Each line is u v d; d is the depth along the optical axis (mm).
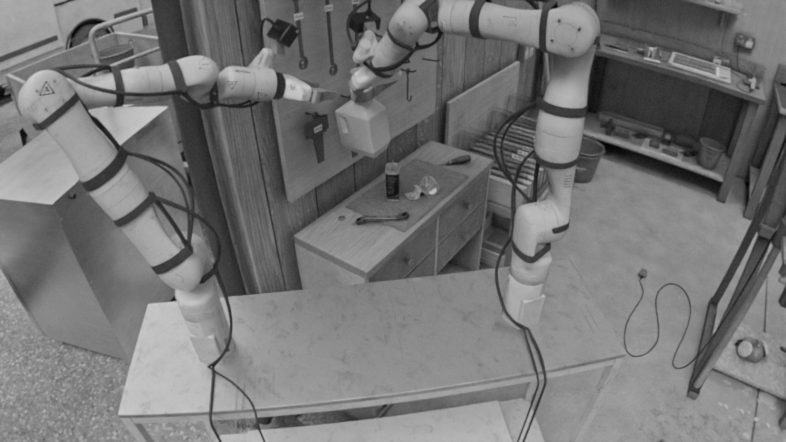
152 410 986
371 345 1140
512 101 2585
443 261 1834
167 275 908
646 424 1851
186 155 1169
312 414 1979
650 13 3328
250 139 1263
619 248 2807
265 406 1005
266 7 1086
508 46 2399
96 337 2042
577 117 849
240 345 1143
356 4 1275
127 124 2081
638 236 2895
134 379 1052
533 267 1045
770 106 3029
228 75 959
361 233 1515
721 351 1749
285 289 1625
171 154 2307
